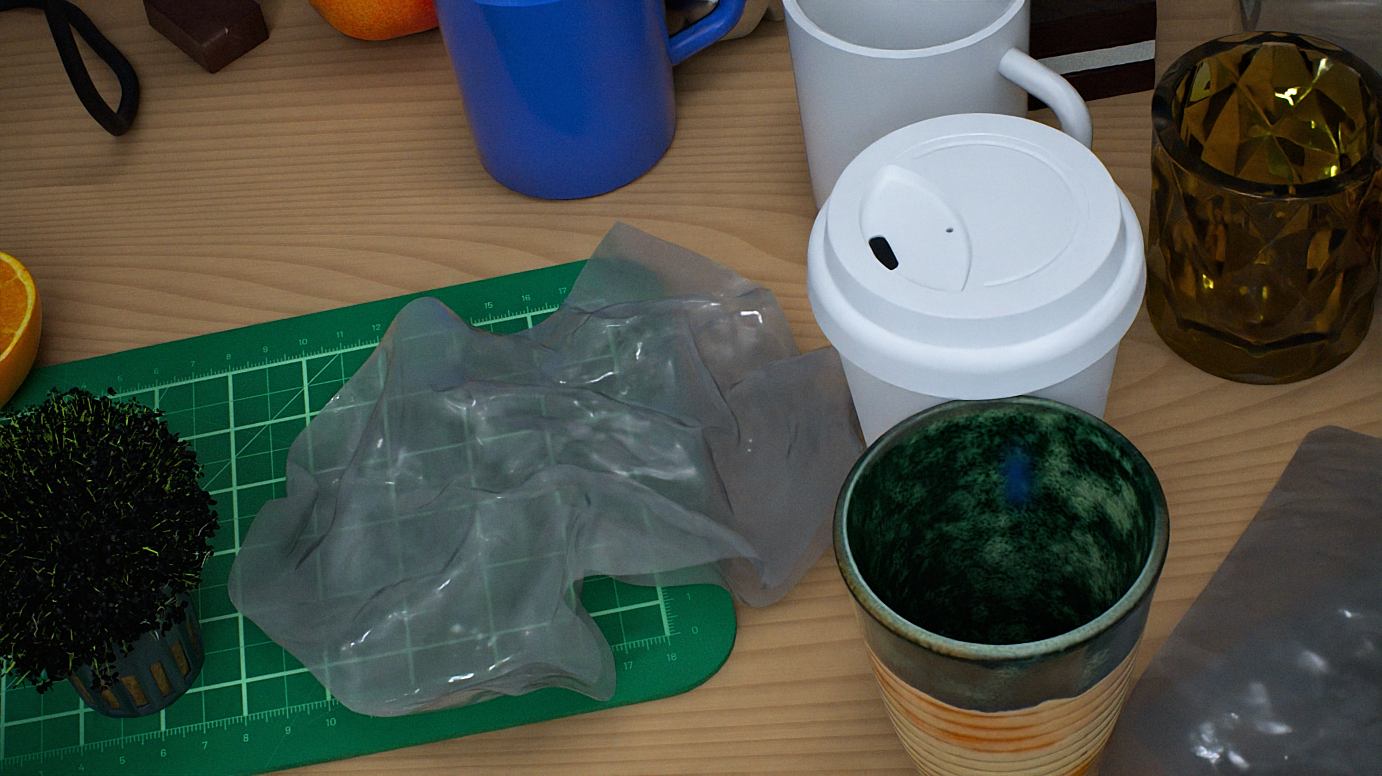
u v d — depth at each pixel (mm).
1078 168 633
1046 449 621
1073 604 650
